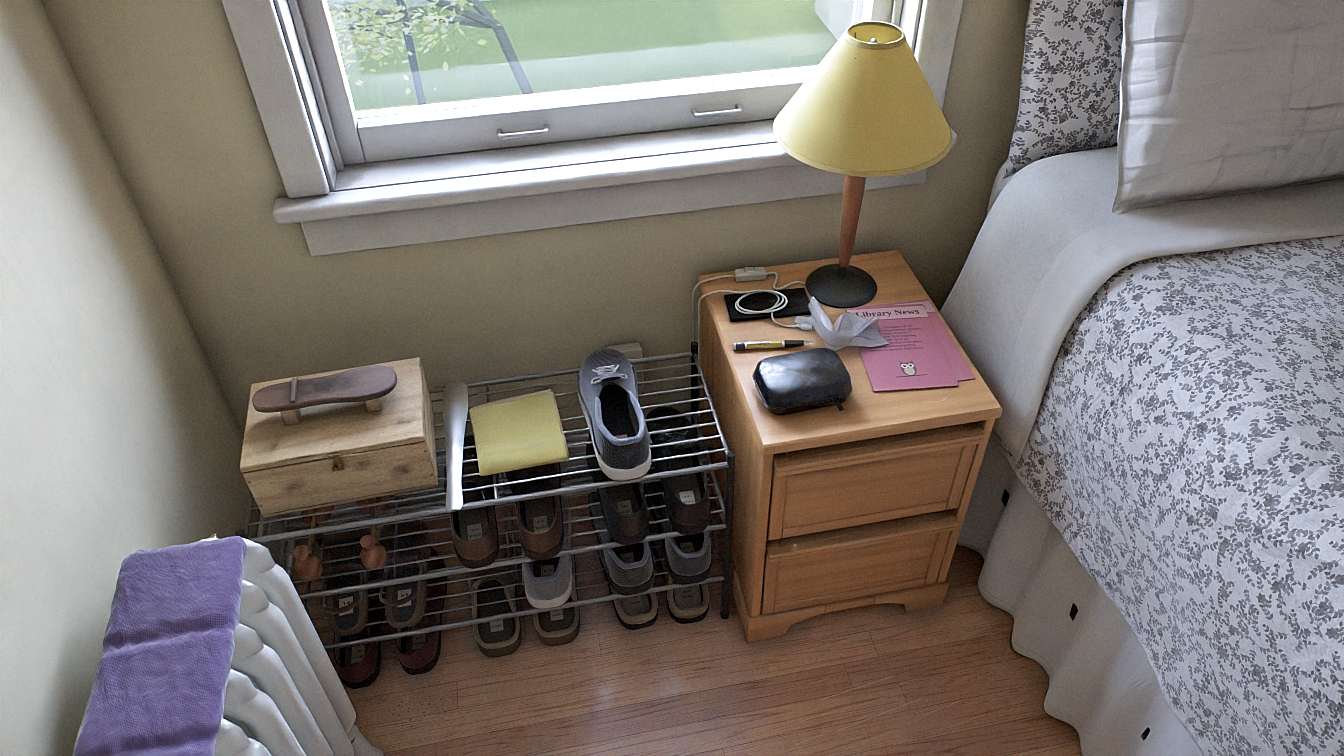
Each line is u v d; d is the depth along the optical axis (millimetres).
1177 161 1385
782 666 1769
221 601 1099
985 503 1853
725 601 1807
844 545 1636
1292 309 1252
